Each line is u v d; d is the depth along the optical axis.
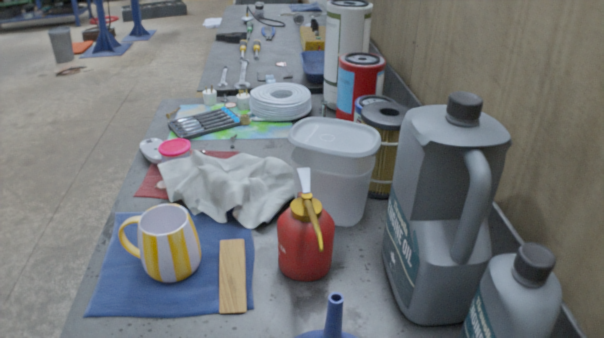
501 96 0.706
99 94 3.643
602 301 0.469
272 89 1.212
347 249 0.745
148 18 6.046
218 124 1.107
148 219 0.677
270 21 2.127
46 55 4.714
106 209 2.273
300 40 1.810
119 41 5.086
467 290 0.565
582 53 0.494
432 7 0.982
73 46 4.848
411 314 0.604
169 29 5.517
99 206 2.294
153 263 0.637
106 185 2.466
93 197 2.363
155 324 0.603
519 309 0.397
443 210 0.566
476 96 0.520
